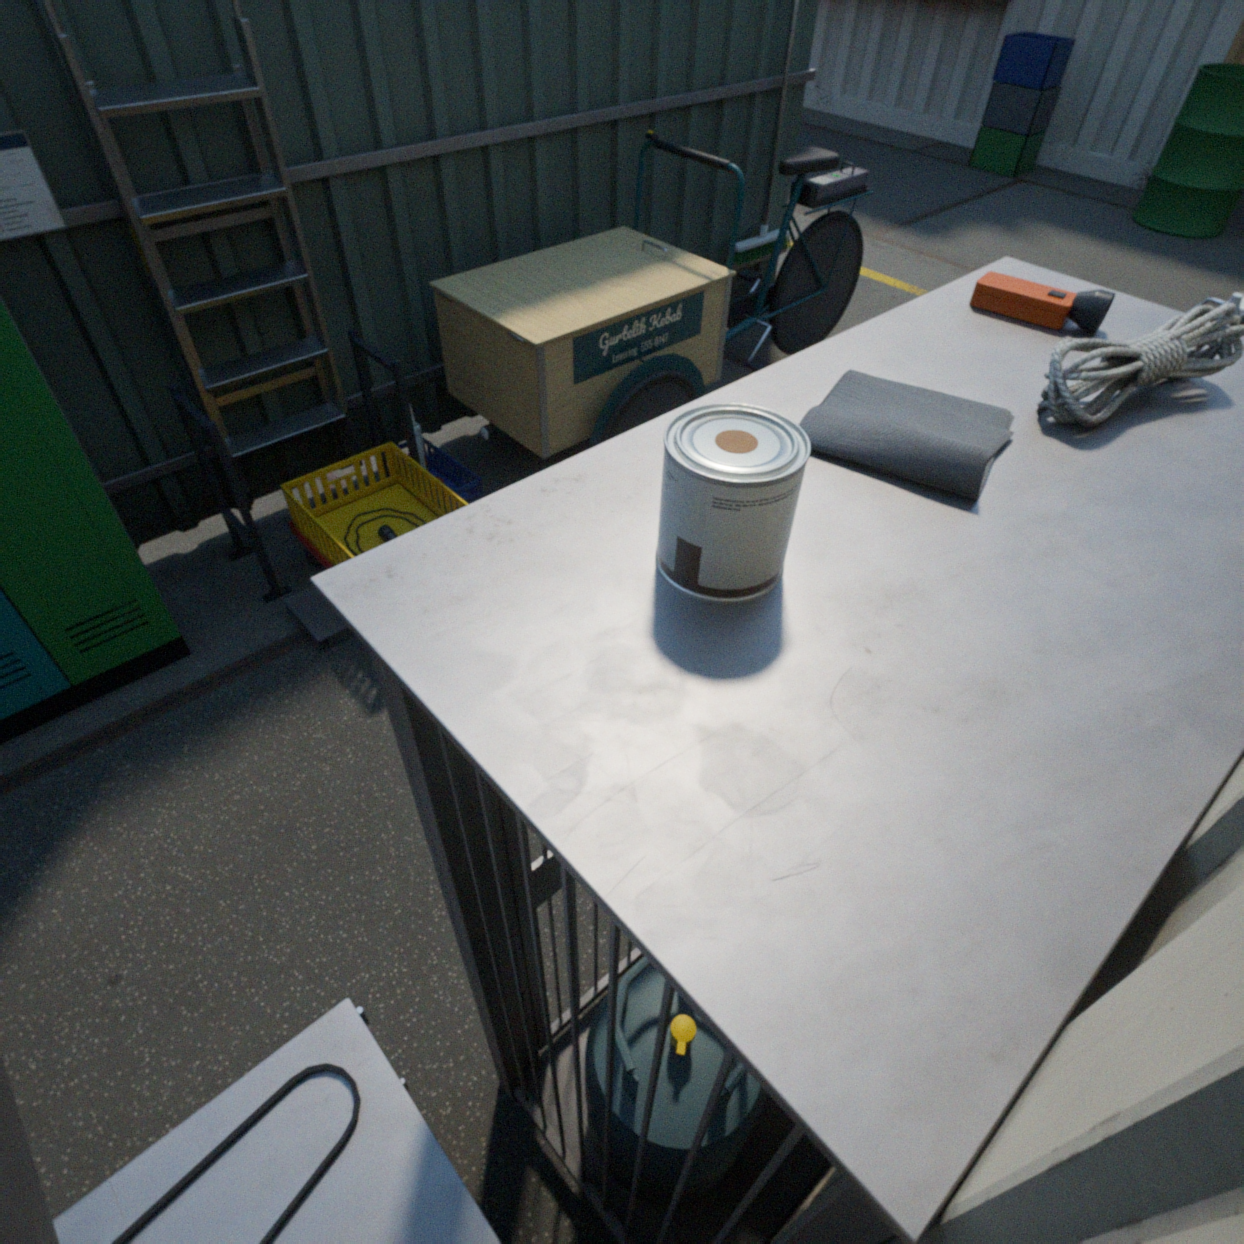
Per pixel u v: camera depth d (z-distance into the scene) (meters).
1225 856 0.451
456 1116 1.541
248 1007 1.675
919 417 0.812
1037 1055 0.391
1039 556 0.670
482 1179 1.469
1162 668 0.580
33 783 2.056
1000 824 0.484
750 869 0.459
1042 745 0.528
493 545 0.665
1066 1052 0.361
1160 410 0.853
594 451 0.771
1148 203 5.312
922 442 0.727
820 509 0.711
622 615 0.608
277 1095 1.010
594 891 0.448
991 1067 0.387
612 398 2.629
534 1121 1.474
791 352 3.804
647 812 0.484
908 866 0.462
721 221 3.694
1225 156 4.904
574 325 2.448
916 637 0.598
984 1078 0.383
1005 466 0.768
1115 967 0.528
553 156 2.916
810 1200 1.343
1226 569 0.664
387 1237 0.918
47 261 2.076
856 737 0.529
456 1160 1.489
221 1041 1.627
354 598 0.615
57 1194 1.439
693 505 0.565
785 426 0.587
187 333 2.318
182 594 2.578
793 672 0.570
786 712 0.543
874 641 0.594
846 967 0.420
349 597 0.615
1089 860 0.468
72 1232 0.915
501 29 2.542
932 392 0.859
